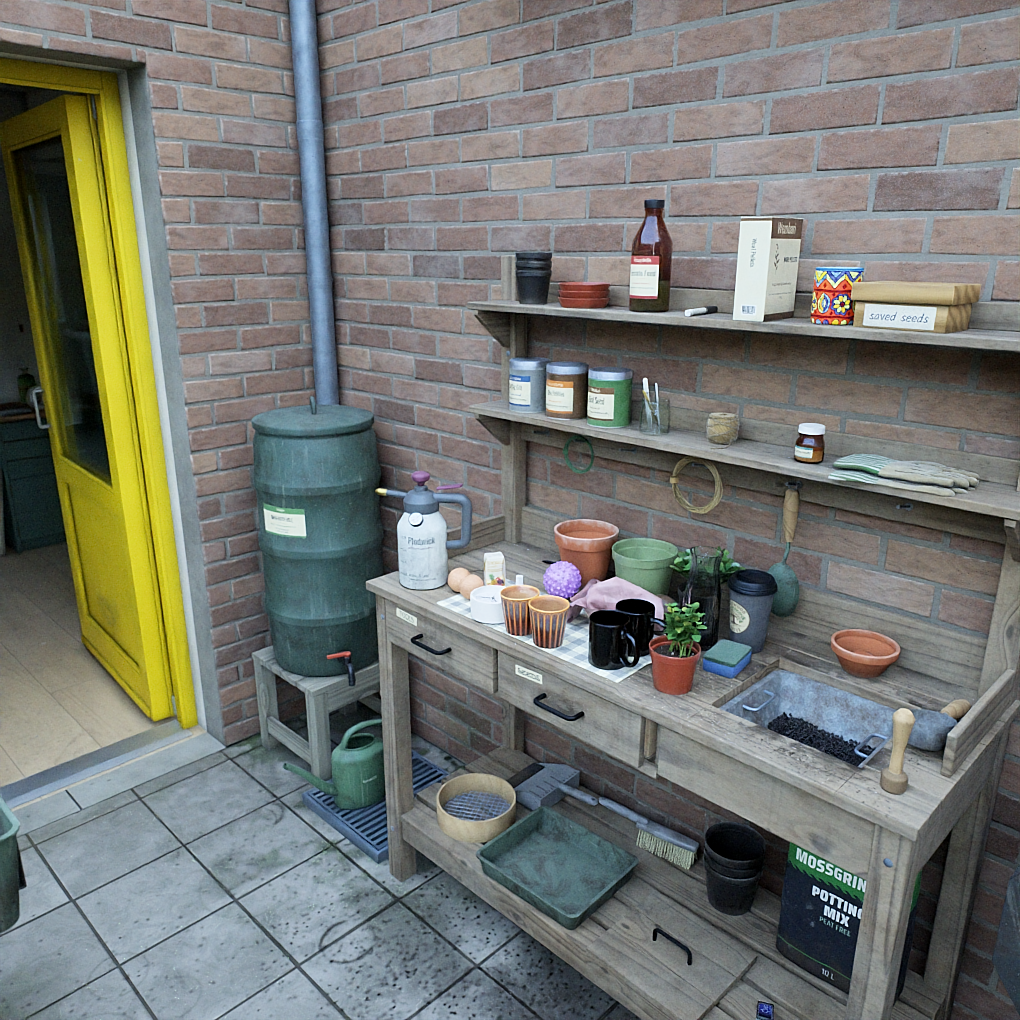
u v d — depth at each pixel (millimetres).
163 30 2313
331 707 2678
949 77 1429
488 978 2025
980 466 1495
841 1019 1672
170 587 2898
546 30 1985
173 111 2379
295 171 2674
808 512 1781
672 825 2246
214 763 2863
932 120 1463
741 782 1439
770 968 1790
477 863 2091
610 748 1617
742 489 1879
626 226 1949
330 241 2764
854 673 1628
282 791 2717
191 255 2501
